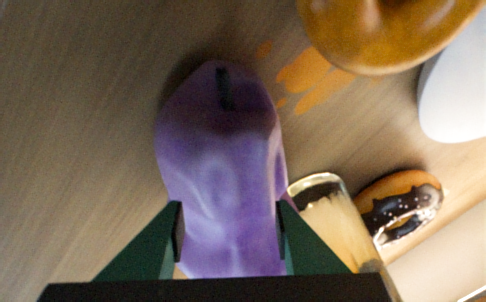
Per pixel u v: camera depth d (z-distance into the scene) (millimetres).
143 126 273
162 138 236
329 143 362
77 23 208
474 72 324
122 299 120
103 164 288
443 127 374
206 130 224
